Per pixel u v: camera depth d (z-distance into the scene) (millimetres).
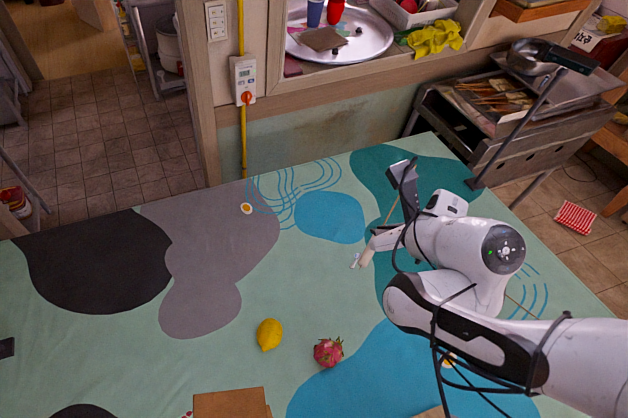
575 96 1498
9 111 2736
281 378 943
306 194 1308
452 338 435
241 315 1044
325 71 1429
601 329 329
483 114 1510
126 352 988
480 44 1613
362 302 1062
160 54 2932
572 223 2185
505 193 2389
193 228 1227
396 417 886
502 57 1675
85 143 2738
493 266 458
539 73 1519
